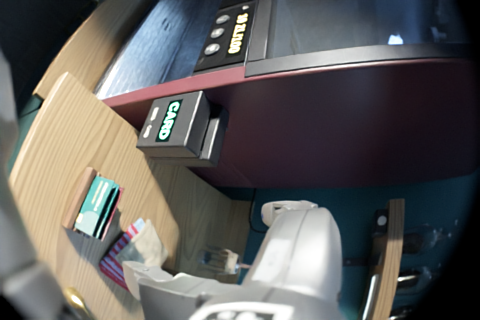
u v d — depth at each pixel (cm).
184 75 65.8
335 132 34.1
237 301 5.4
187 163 33.8
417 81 20.7
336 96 27.5
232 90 31.7
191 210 55.5
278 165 48.7
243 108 34.5
